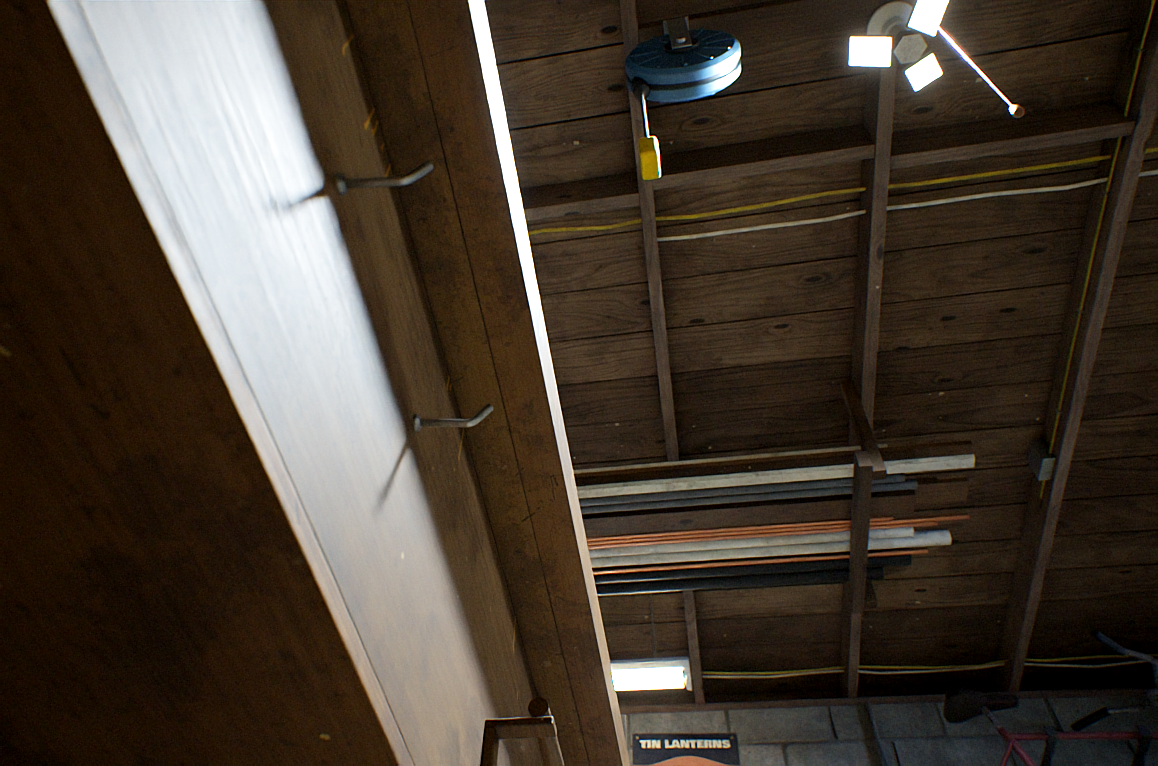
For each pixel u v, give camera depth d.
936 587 3.660
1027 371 3.021
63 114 0.342
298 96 0.543
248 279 0.448
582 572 1.003
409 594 0.655
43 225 0.371
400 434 0.673
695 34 2.211
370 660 0.562
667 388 2.988
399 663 0.617
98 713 0.582
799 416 3.197
